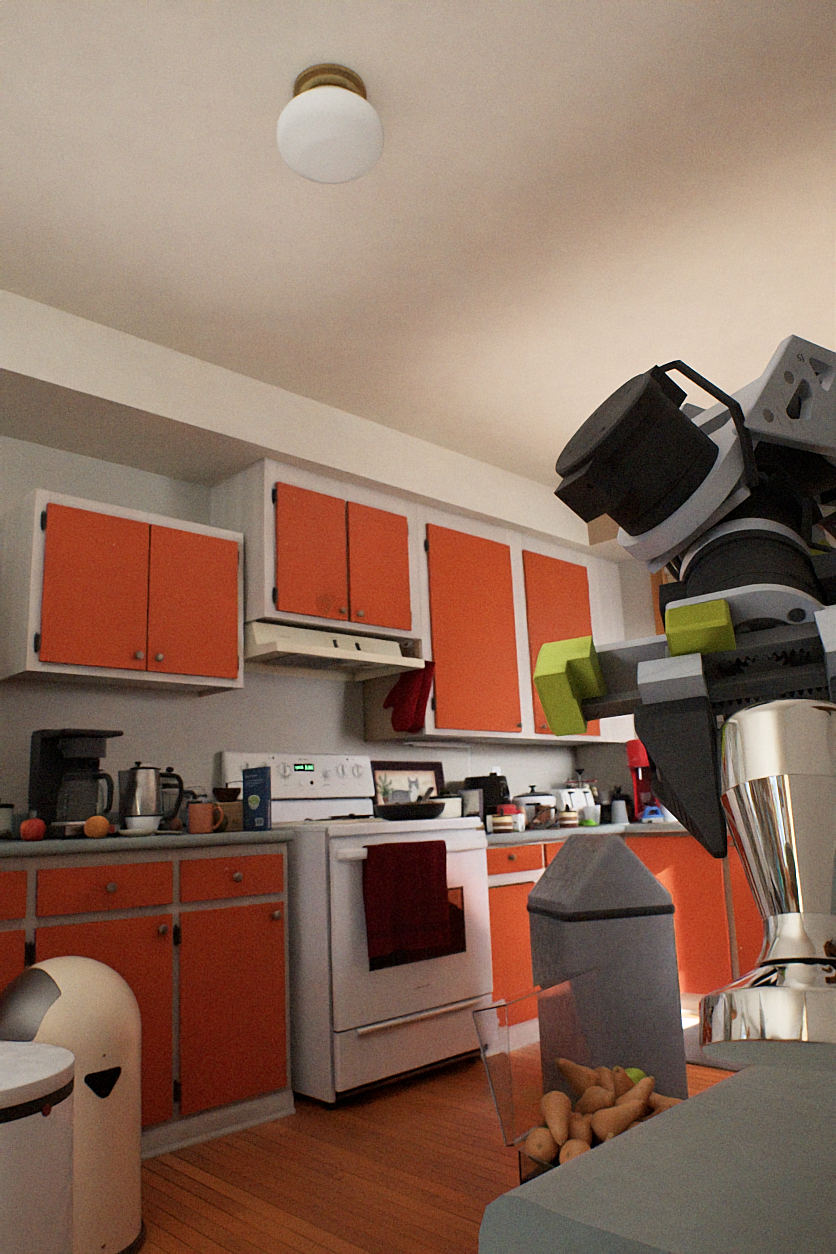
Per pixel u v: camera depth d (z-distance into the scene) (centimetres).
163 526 311.4
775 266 271.5
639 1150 25.8
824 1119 27.4
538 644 435.8
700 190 235.8
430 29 182.6
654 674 31.2
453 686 387.1
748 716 25.0
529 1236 22.6
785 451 40.9
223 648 320.0
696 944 386.6
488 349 316.5
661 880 402.8
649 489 36.4
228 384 321.6
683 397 38.8
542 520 446.0
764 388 37.0
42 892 235.9
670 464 36.1
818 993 19.8
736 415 36.1
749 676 31.5
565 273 272.2
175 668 304.8
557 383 344.3
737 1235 20.3
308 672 385.1
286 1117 273.7
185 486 358.2
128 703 324.1
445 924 309.7
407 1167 230.5
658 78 197.4
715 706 32.8
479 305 288.2
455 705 385.8
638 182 232.1
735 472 36.2
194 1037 258.7
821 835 22.8
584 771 506.7
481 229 249.6
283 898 291.7
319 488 355.2
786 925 22.5
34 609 275.4
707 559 35.9
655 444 35.9
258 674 367.1
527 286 278.5
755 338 314.8
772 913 23.0
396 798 404.6
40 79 189.7
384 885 292.5
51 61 185.2
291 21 179.1
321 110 184.0
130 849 254.2
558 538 456.9
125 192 227.5
